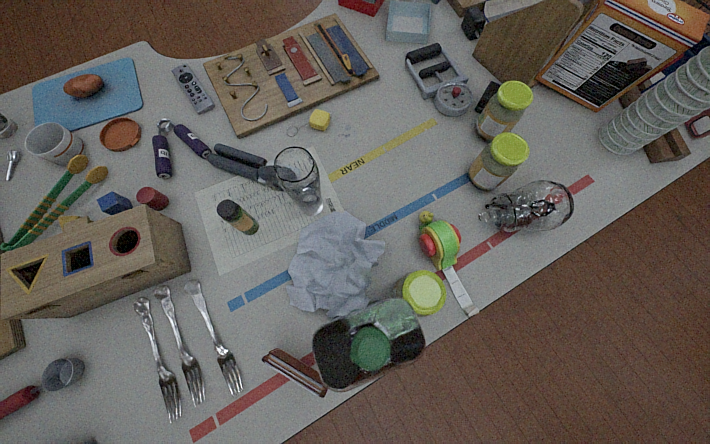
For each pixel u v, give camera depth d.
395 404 1.076
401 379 1.103
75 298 0.405
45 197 0.509
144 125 0.586
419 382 1.099
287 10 1.745
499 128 0.518
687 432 1.047
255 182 0.544
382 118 0.592
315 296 0.467
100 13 1.736
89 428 0.417
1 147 0.569
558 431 1.048
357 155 0.563
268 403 0.427
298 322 0.464
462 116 0.593
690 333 1.156
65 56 1.626
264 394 0.431
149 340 0.455
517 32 0.531
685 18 0.430
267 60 0.618
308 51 0.632
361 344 0.204
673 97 0.444
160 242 0.431
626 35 0.464
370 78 0.609
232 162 0.523
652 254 1.260
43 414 0.423
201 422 0.419
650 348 1.138
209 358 0.447
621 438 1.041
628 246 1.272
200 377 0.434
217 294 0.478
